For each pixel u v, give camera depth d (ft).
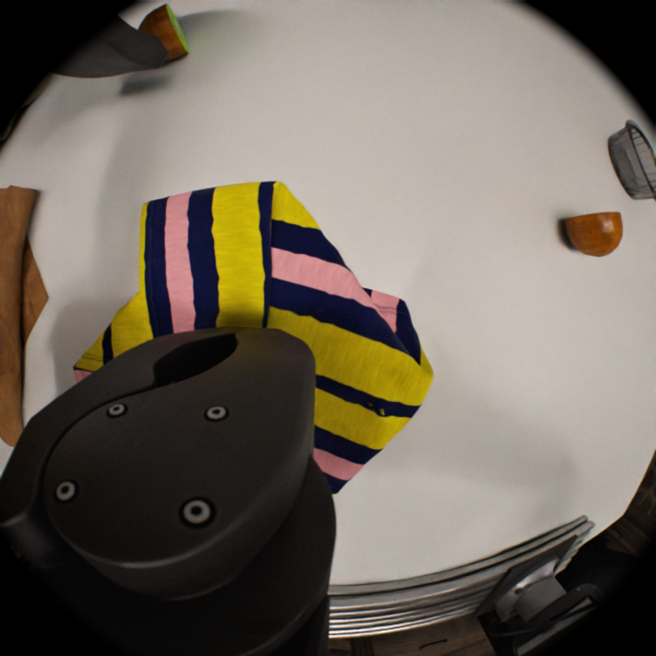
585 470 0.703
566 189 0.531
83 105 0.386
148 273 0.465
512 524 0.695
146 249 0.461
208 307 0.495
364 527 0.629
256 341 0.296
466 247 0.538
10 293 0.392
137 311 0.476
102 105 0.400
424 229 0.526
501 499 0.661
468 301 0.555
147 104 0.424
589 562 1.412
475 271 0.547
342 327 0.493
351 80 0.460
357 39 0.434
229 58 0.422
